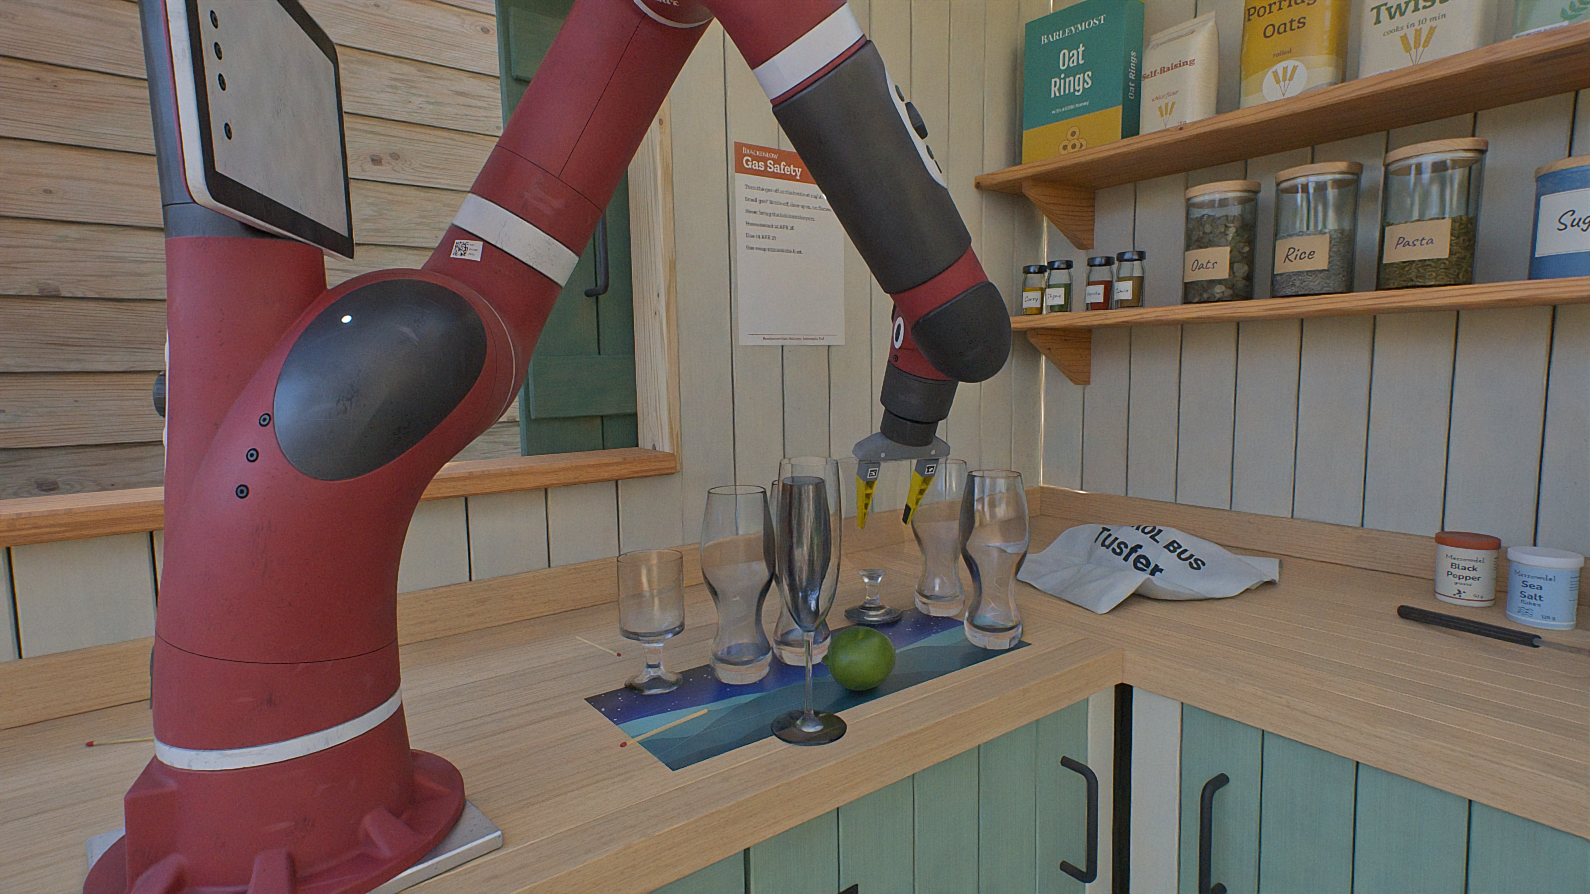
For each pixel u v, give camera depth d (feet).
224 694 1.579
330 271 5.220
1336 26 3.737
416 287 1.739
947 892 2.617
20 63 4.357
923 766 2.409
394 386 1.604
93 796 2.120
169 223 1.602
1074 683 2.847
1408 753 2.342
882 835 2.420
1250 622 3.288
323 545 1.585
